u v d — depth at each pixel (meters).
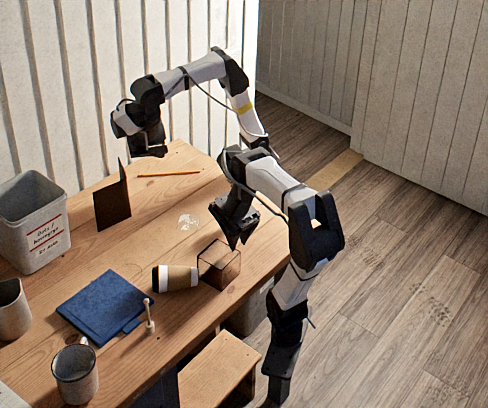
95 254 1.428
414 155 3.143
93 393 1.094
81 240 1.461
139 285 1.364
